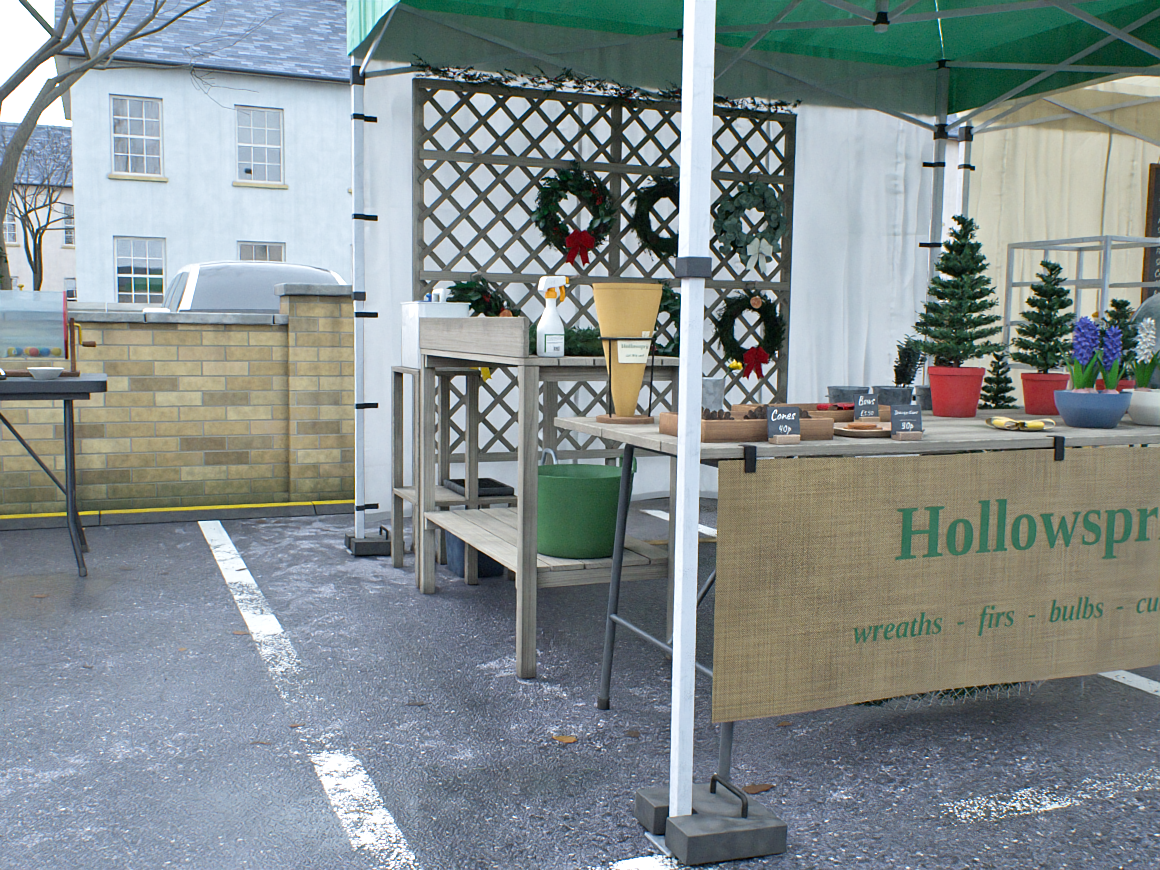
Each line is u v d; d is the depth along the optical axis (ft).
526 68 16.348
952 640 8.114
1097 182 20.618
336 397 19.551
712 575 8.746
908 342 17.413
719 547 7.321
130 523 17.912
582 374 10.513
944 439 8.032
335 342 19.456
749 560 7.408
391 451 14.974
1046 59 17.094
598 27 16.748
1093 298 20.847
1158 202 20.923
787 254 17.783
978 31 17.767
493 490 14.333
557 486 10.743
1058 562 8.415
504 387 16.750
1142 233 21.102
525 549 10.306
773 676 7.561
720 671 7.415
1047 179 20.149
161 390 18.653
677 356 16.880
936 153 19.075
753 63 17.712
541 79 15.875
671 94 16.495
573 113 16.250
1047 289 10.447
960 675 8.171
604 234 16.287
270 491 19.465
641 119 16.653
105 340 18.265
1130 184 20.898
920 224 19.197
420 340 13.347
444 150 15.600
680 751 7.043
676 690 7.038
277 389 19.347
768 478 7.412
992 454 8.098
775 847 7.004
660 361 10.627
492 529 12.393
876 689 7.892
